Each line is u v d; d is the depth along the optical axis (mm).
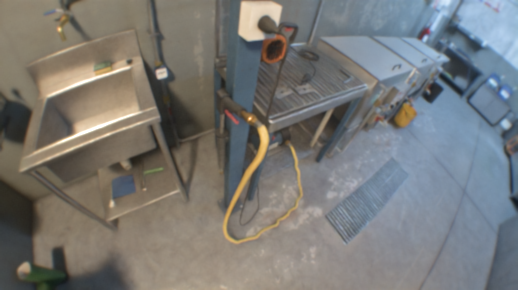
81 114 885
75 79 794
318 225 1397
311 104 909
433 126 2511
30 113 747
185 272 1077
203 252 1178
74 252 971
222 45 1240
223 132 739
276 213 1424
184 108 1458
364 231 1392
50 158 517
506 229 1298
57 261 892
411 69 1432
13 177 856
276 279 1125
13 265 624
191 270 1092
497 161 2315
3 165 759
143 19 847
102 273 947
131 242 1124
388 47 1701
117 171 1256
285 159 1486
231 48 503
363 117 1546
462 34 3320
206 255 1169
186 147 1684
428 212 1546
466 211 1581
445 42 3713
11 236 713
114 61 898
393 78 1294
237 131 747
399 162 1915
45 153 520
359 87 1088
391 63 1395
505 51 2513
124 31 832
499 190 1858
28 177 948
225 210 1380
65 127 838
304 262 1213
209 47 1200
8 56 507
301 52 1224
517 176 1851
